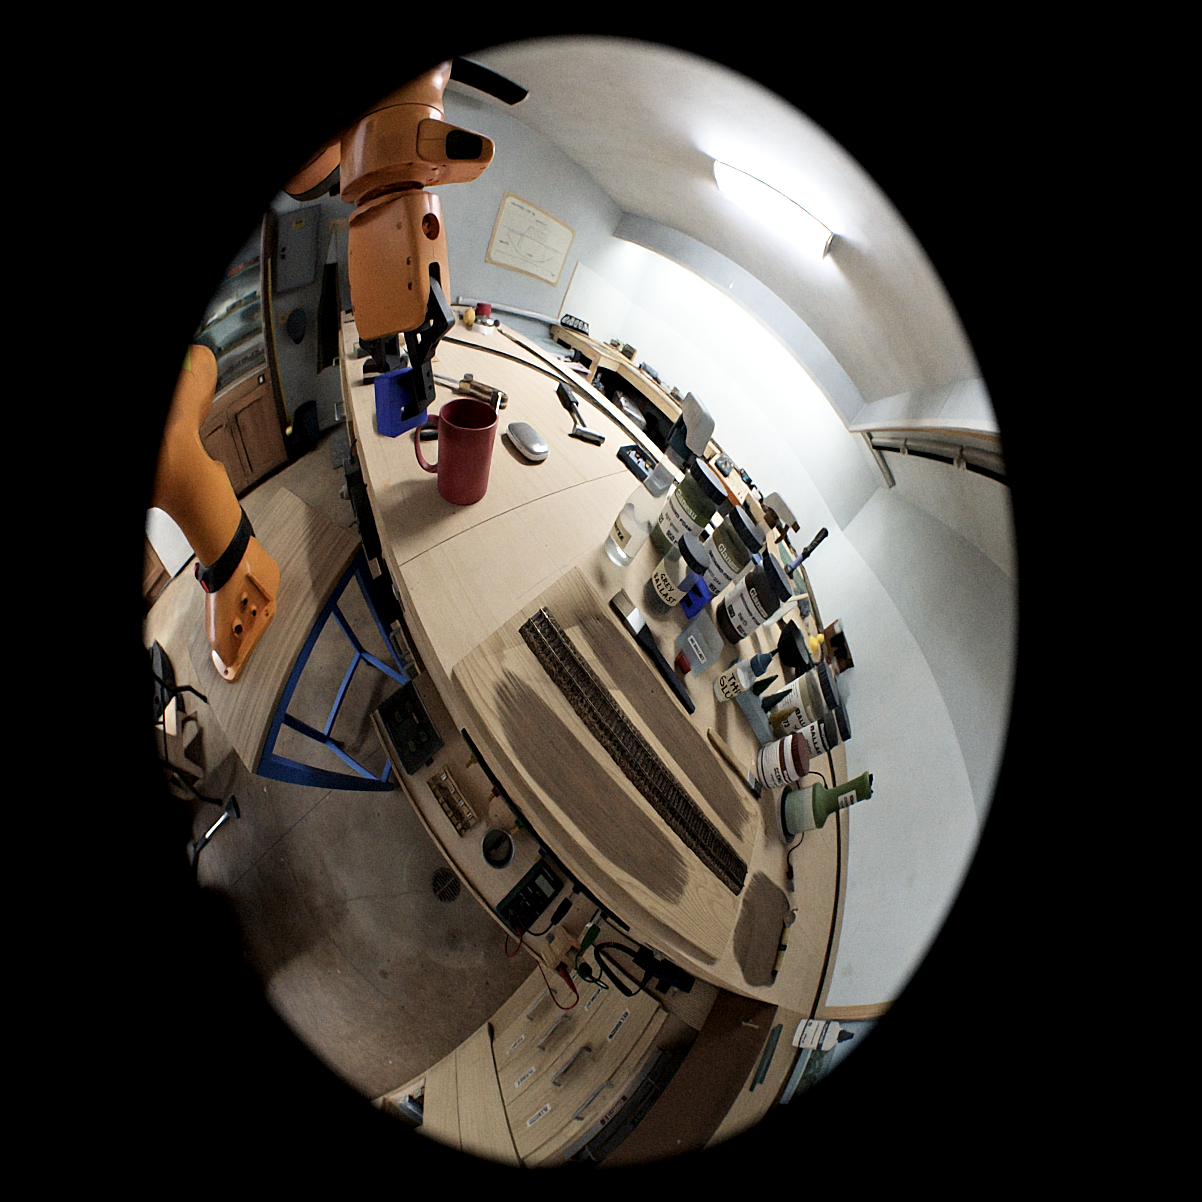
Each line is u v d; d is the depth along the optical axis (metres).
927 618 0.369
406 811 0.750
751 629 0.408
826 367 0.816
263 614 0.181
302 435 1.008
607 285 1.746
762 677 0.464
